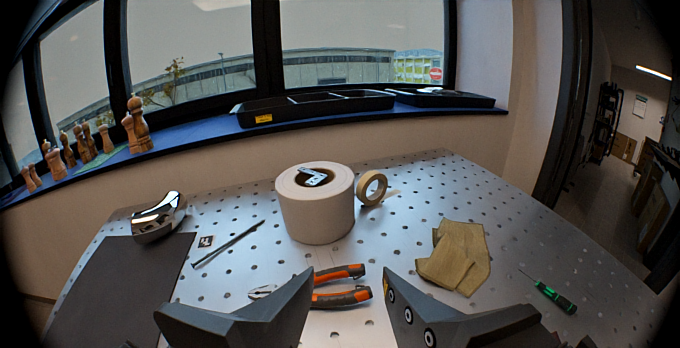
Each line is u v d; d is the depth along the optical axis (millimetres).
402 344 72
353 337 225
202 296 263
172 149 508
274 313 62
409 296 76
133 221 292
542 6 588
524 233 357
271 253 363
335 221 372
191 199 520
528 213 414
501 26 808
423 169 654
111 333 133
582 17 449
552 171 850
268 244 383
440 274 290
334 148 720
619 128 2678
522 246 326
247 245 378
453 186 554
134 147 488
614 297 132
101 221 467
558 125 752
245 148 613
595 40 1314
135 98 427
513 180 1132
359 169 665
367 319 249
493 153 1071
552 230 344
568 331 142
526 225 378
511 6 688
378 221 442
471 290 268
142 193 522
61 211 342
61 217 346
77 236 413
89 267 221
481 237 367
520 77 908
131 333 154
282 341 63
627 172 2003
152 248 330
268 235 406
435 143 869
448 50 1184
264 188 574
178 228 405
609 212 1216
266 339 53
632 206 1079
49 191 279
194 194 545
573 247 280
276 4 777
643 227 661
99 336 114
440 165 677
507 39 808
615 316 103
